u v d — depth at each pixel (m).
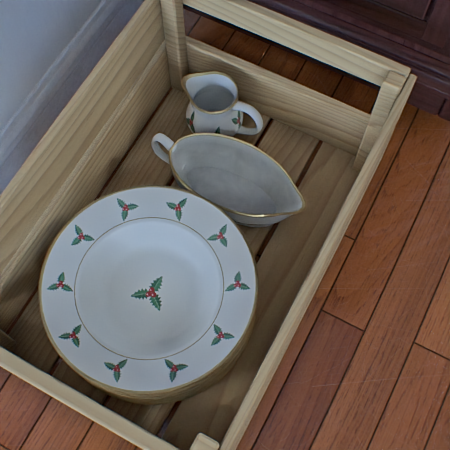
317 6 0.828
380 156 0.772
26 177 0.658
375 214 0.842
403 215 0.841
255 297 0.681
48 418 0.744
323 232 0.824
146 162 0.865
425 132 0.890
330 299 0.798
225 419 0.735
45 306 0.677
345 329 0.783
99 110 0.741
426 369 0.764
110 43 0.914
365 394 0.753
